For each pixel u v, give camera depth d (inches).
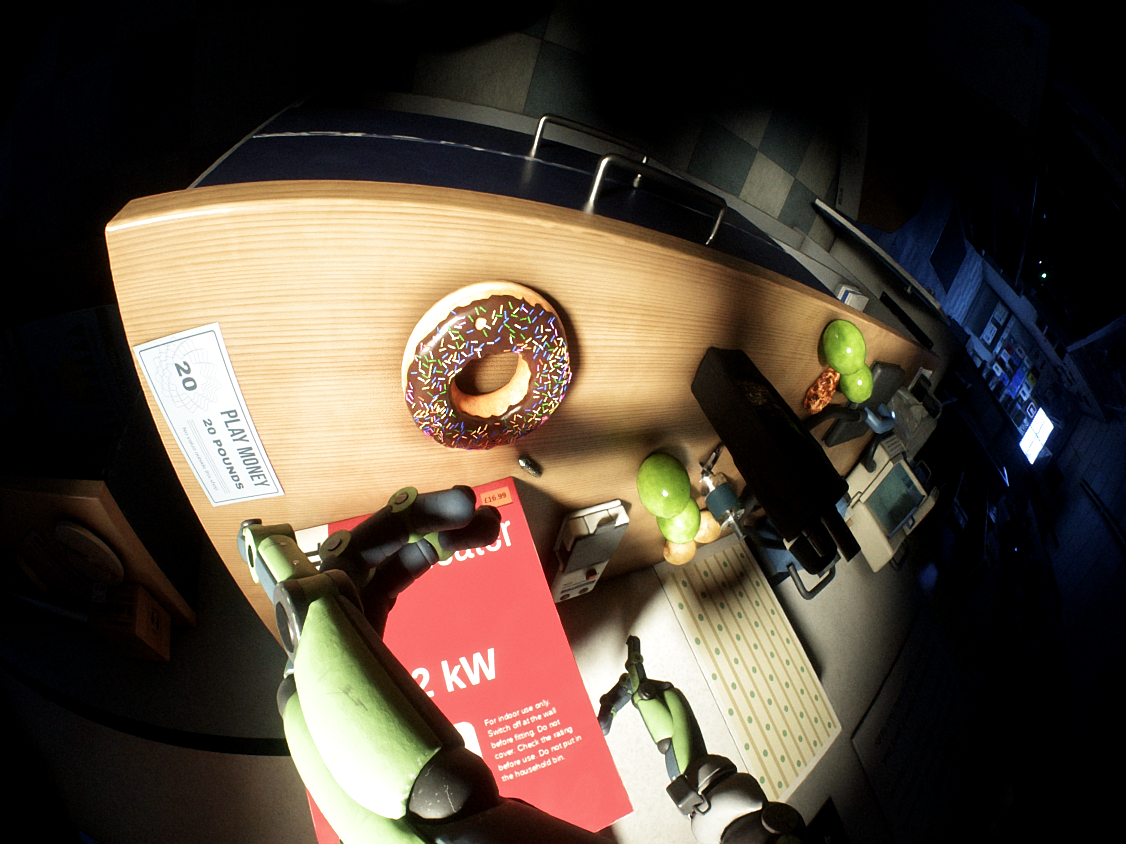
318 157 8.73
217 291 5.79
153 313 5.10
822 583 29.83
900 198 56.22
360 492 10.97
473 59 30.07
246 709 14.41
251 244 5.70
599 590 23.73
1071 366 74.97
